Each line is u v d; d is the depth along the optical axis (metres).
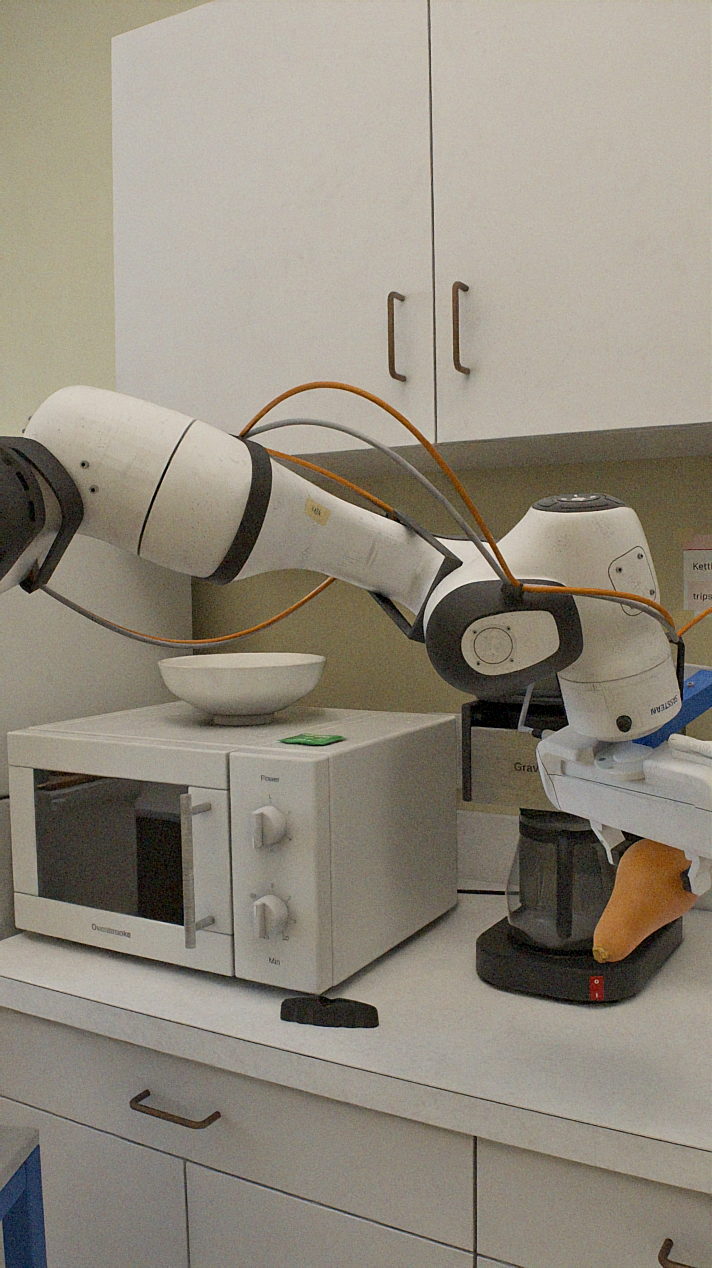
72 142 1.905
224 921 1.158
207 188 1.381
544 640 0.747
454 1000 1.120
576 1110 0.880
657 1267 0.857
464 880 1.563
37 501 0.704
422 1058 0.985
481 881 1.557
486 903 1.452
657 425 1.109
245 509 0.737
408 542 0.861
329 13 1.276
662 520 1.417
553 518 0.747
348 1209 1.008
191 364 1.408
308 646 1.708
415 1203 0.971
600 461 1.449
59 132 1.920
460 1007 1.101
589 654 0.767
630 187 1.108
